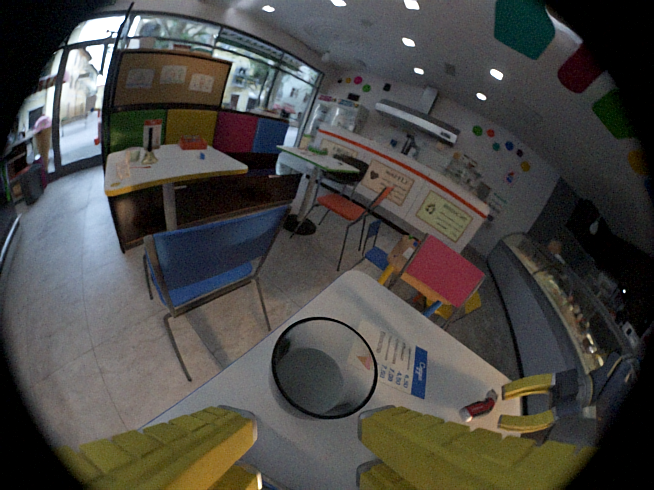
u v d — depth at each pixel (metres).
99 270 0.710
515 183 2.920
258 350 0.218
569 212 2.102
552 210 2.446
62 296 0.421
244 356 0.205
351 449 0.147
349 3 1.104
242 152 1.775
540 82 0.681
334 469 0.123
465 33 0.851
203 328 0.842
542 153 2.071
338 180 2.285
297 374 0.151
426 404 0.213
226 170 0.658
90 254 0.727
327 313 0.306
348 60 3.313
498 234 3.568
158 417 0.103
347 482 0.111
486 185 3.388
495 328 1.745
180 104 0.965
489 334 1.609
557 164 1.836
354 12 1.306
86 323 0.467
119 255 0.873
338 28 1.891
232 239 0.387
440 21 0.874
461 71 1.743
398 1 0.809
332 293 0.346
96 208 1.012
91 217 0.917
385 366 0.253
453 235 2.374
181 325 0.795
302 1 1.178
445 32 1.038
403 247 1.294
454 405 0.215
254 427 0.054
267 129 1.777
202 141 0.855
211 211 1.433
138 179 0.407
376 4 0.996
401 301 0.393
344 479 0.114
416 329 0.339
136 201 0.832
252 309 1.055
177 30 3.501
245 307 1.047
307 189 1.740
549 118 1.084
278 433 0.145
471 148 3.290
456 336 1.431
